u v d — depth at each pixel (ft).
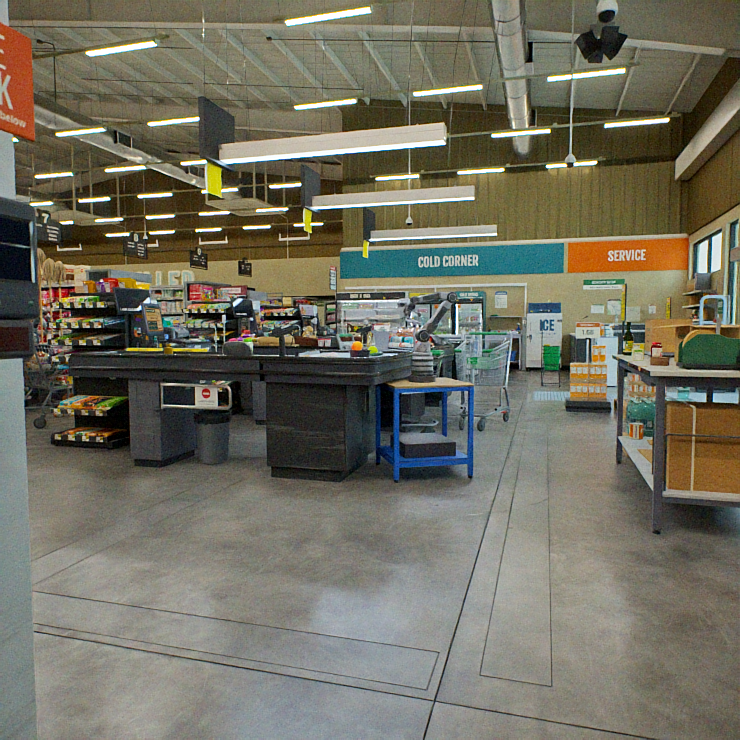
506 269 50.200
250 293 50.091
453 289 51.643
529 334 47.700
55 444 18.034
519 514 11.358
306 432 13.786
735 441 10.118
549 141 48.793
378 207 53.227
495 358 20.706
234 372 14.055
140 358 14.947
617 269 47.797
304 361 13.460
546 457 16.291
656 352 13.397
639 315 47.389
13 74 3.373
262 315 30.664
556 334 47.124
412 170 52.124
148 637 6.886
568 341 49.282
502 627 7.095
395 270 52.863
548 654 6.508
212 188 15.761
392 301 52.784
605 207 48.021
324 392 13.598
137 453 15.264
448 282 51.725
